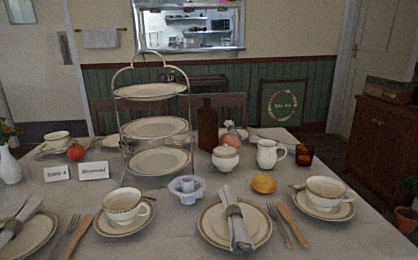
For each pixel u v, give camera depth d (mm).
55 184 770
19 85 2783
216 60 2760
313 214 569
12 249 512
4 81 2757
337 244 517
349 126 2848
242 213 597
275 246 516
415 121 1457
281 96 2864
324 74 2919
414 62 1860
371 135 1819
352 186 2001
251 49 2760
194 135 1133
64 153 987
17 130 751
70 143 1031
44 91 2824
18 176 770
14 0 5996
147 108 1387
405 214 1486
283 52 2795
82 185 760
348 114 2876
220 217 586
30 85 2791
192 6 2514
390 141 1658
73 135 3033
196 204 656
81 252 516
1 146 728
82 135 3041
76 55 2647
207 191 711
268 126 2988
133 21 2602
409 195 1629
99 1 2494
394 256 485
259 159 798
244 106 1406
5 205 676
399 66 2135
